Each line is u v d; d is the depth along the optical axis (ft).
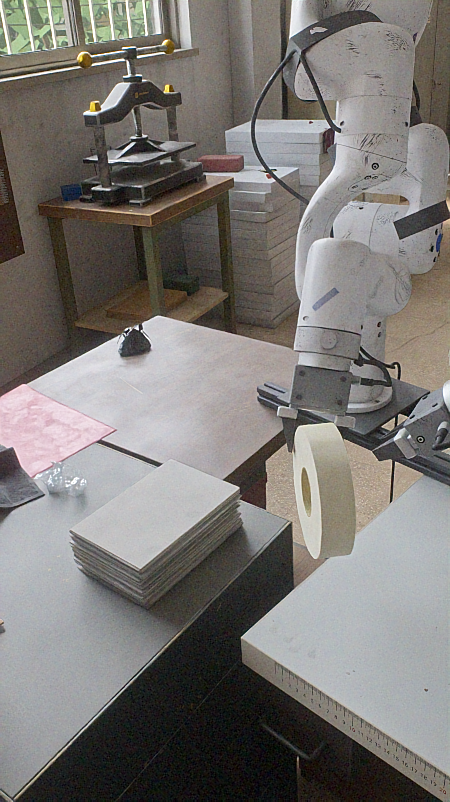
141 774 2.700
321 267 2.652
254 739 3.478
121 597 2.858
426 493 3.318
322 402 2.694
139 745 2.637
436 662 2.491
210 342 4.911
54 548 3.142
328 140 11.067
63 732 2.341
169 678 2.690
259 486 5.091
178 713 2.811
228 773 3.333
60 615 2.793
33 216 9.335
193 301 10.428
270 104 13.318
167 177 9.106
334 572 2.907
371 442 3.633
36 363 9.920
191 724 2.920
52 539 3.196
